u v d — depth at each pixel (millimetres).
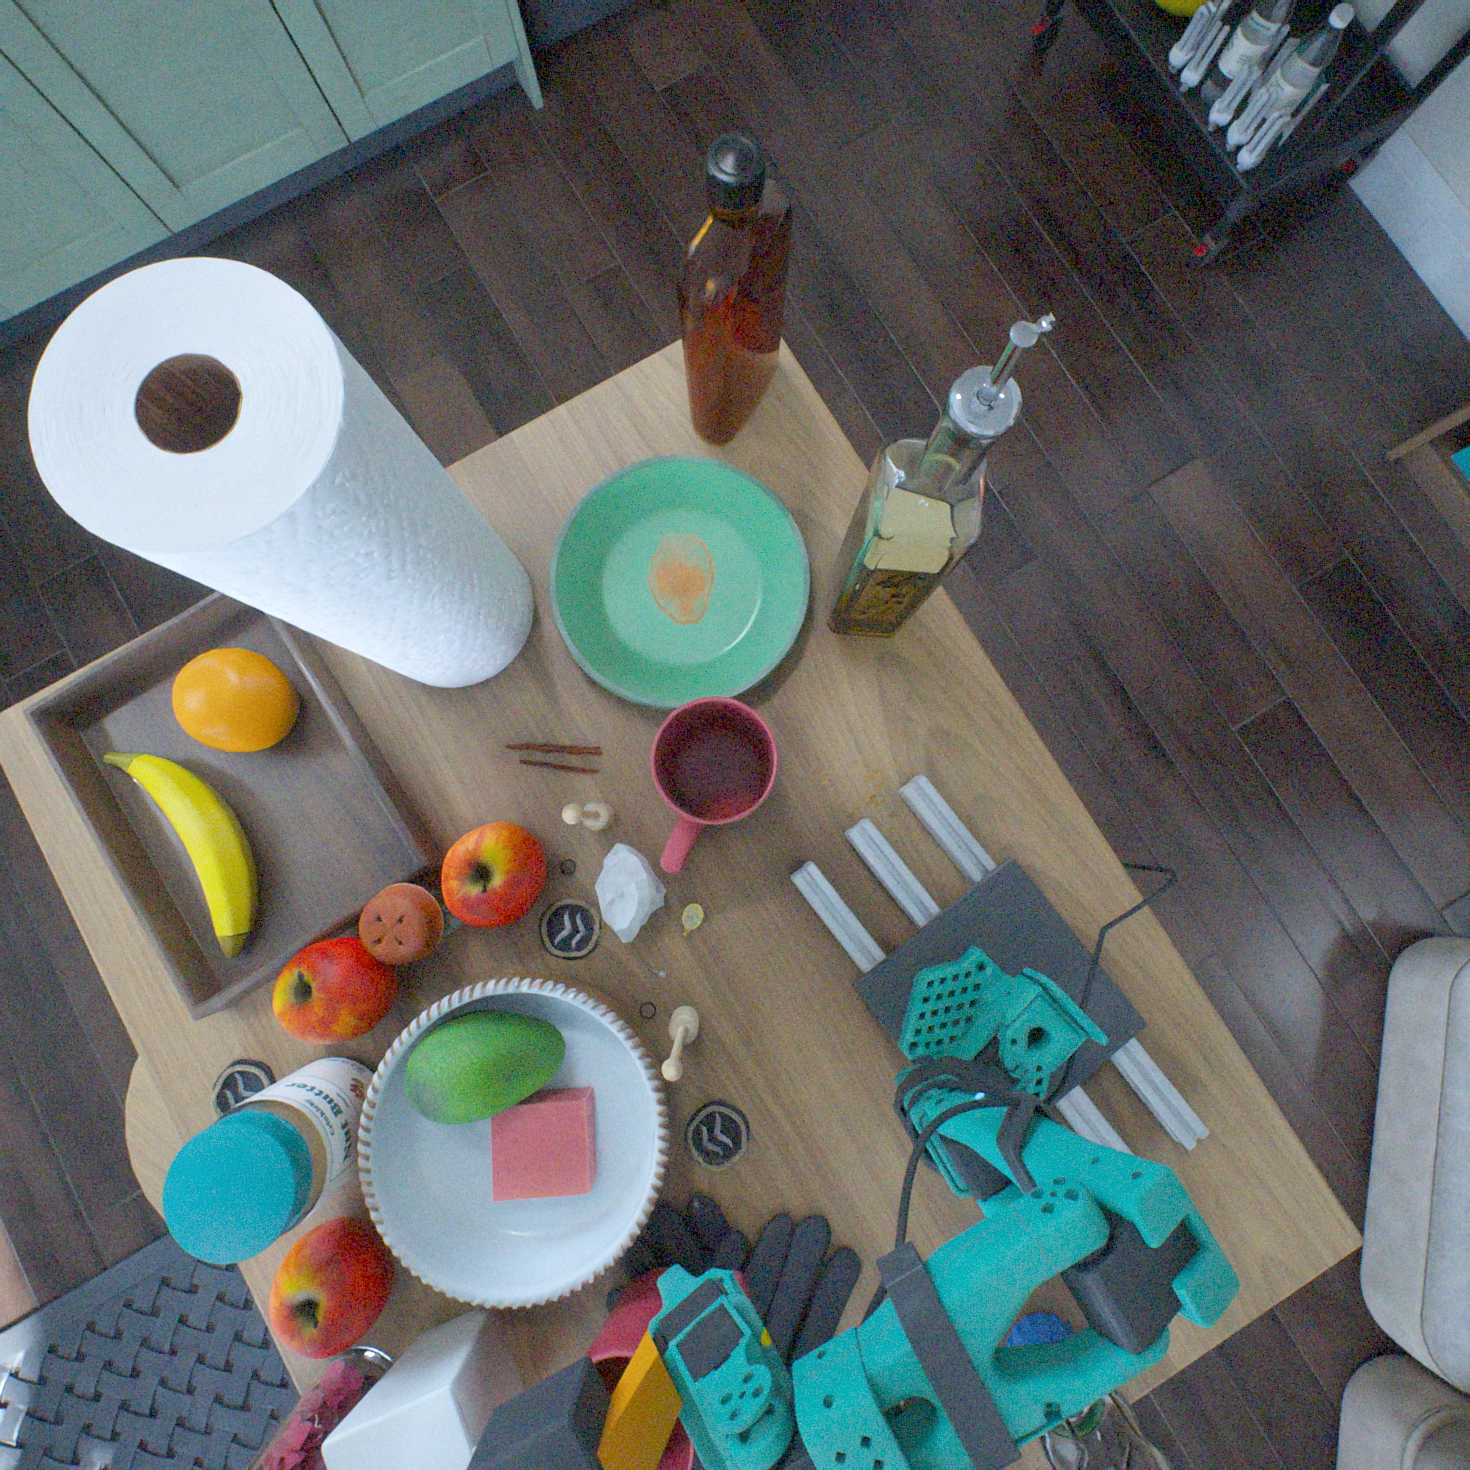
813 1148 518
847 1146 519
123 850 519
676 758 548
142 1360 1187
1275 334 1415
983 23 1496
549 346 1409
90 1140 1234
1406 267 1433
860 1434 244
